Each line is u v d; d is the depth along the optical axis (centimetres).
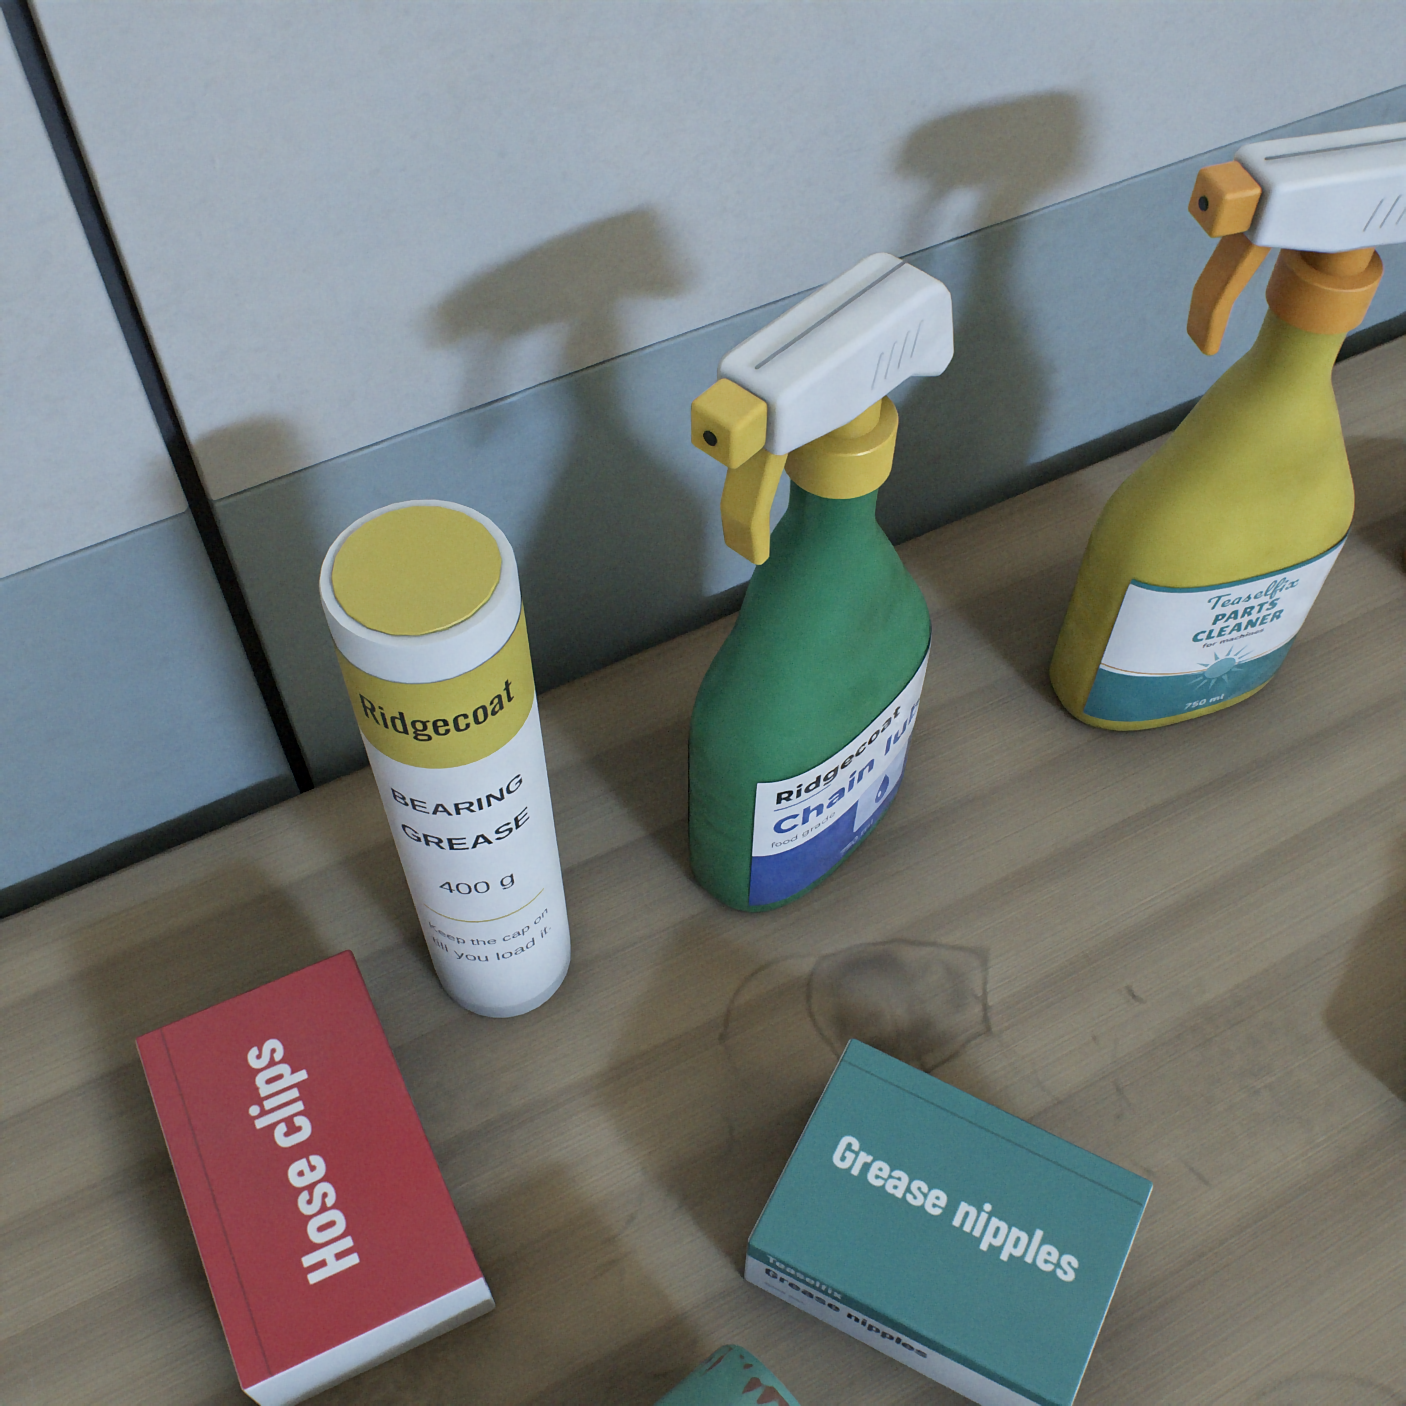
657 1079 56.2
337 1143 50.6
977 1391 48.5
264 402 50.2
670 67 48.1
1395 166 44.8
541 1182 53.9
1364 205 45.5
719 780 52.9
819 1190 49.3
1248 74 61.9
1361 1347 50.7
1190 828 62.6
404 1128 50.9
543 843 49.9
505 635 40.6
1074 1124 55.3
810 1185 49.4
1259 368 51.9
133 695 57.3
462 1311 49.7
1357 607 69.5
